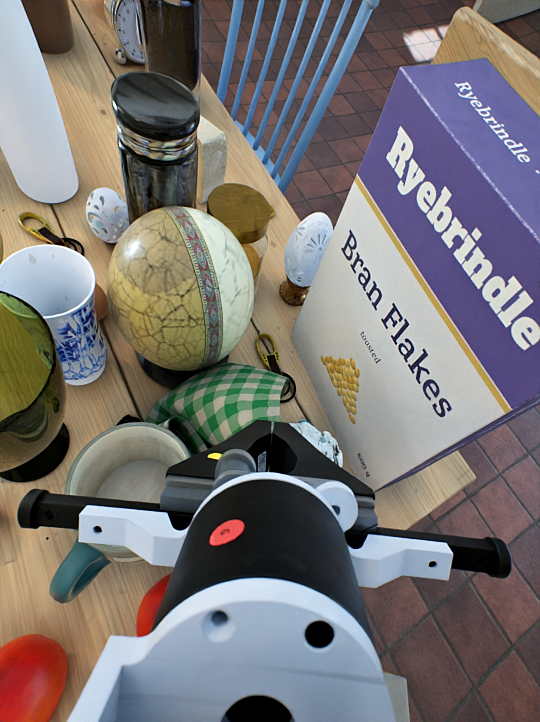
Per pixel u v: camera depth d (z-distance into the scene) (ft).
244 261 1.083
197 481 0.510
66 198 1.588
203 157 1.583
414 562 0.466
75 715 0.239
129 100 1.012
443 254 0.795
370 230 0.972
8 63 1.227
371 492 0.527
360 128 6.929
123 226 1.460
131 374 1.334
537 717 3.440
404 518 1.312
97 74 2.004
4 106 1.296
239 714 0.295
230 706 0.270
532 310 0.662
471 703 3.351
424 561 0.465
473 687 3.401
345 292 1.127
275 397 0.929
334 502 0.440
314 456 0.623
